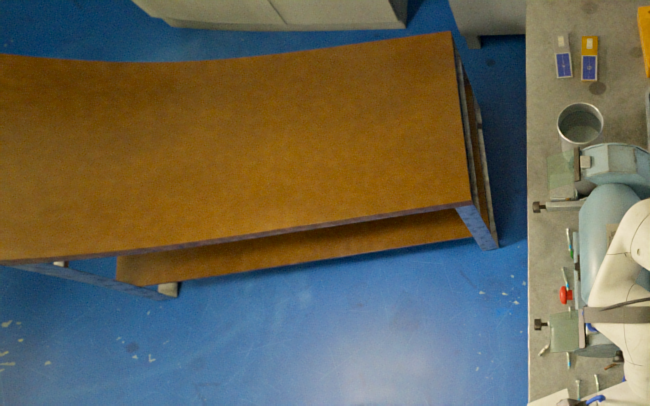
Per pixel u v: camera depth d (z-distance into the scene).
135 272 1.911
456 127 1.746
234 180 1.696
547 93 1.370
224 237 1.650
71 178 1.691
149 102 1.761
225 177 1.698
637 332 0.715
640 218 0.713
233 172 1.703
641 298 0.708
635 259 0.736
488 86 2.294
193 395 1.963
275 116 1.754
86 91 1.764
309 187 1.690
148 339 2.015
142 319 2.034
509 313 2.042
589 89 1.373
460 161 1.715
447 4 2.399
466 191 1.689
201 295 2.057
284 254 1.929
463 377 1.980
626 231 0.721
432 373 1.984
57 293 2.059
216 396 1.962
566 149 1.262
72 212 1.664
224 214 1.666
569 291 1.190
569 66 1.378
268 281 2.072
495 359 1.997
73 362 1.995
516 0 2.084
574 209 1.167
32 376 1.985
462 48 2.342
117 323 2.030
